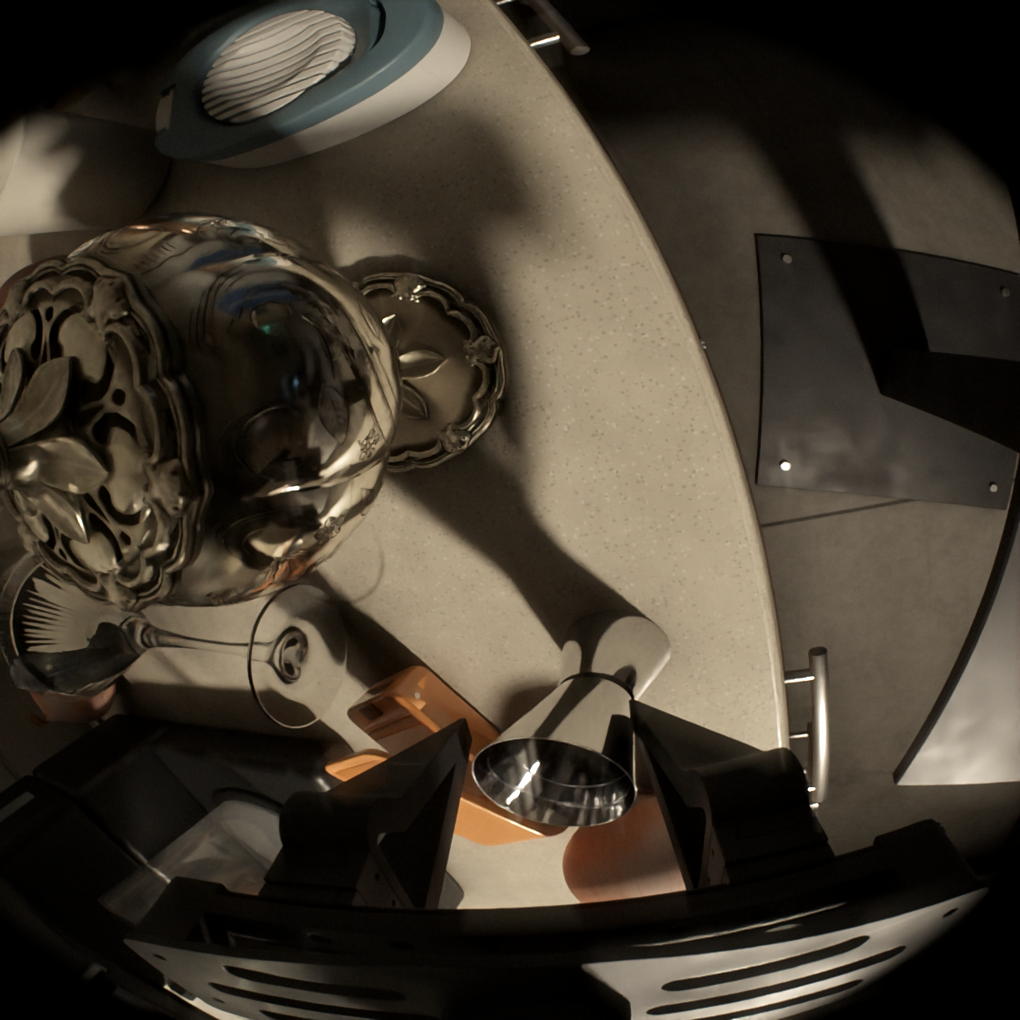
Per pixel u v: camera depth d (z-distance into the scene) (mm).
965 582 901
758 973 53
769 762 93
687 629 205
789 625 1094
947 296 707
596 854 199
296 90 135
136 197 197
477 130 154
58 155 138
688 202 833
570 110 141
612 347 175
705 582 196
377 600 253
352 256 191
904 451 862
